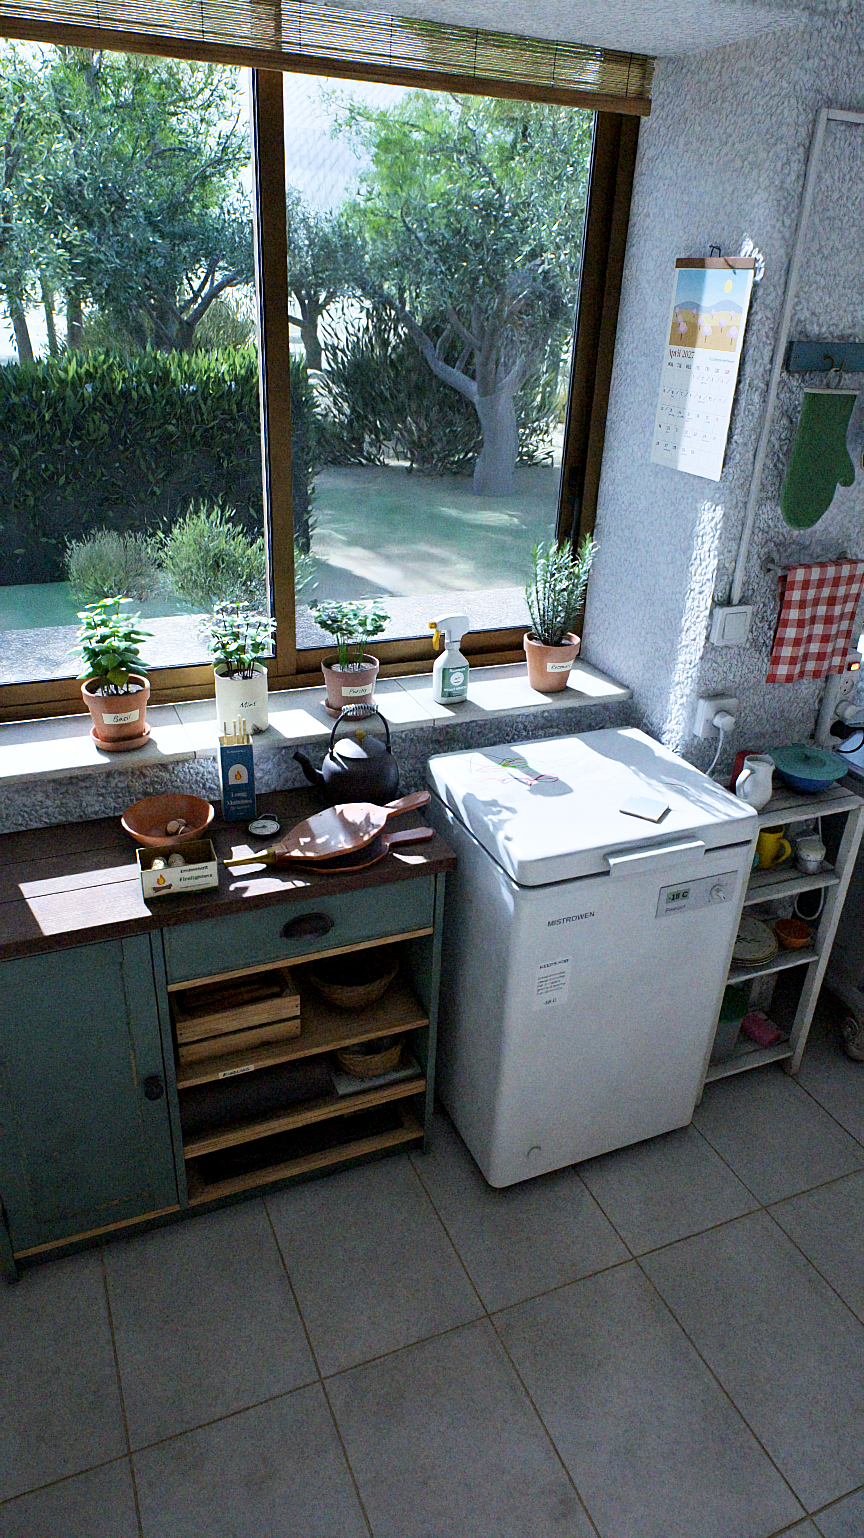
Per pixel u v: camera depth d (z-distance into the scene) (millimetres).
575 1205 2085
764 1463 1635
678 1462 1632
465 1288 1902
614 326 2148
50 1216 1848
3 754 1864
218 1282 1893
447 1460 1621
